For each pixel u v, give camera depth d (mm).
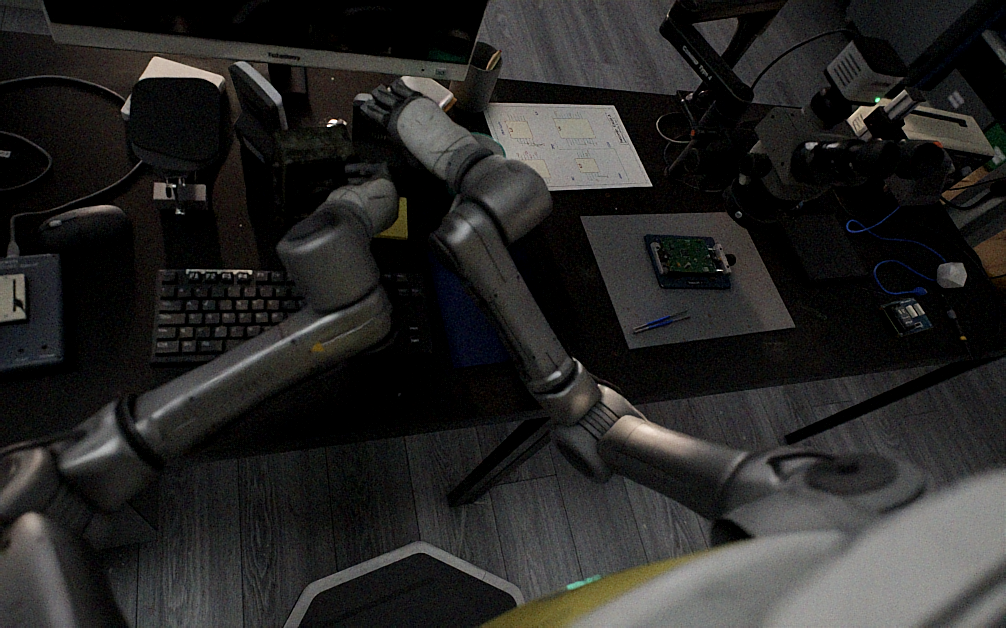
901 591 164
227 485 1362
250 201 881
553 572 1498
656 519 1652
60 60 893
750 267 1148
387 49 887
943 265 1296
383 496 1457
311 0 793
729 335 1049
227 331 762
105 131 861
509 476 1579
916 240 1367
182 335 741
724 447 605
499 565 1465
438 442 1563
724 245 1155
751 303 1103
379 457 1498
